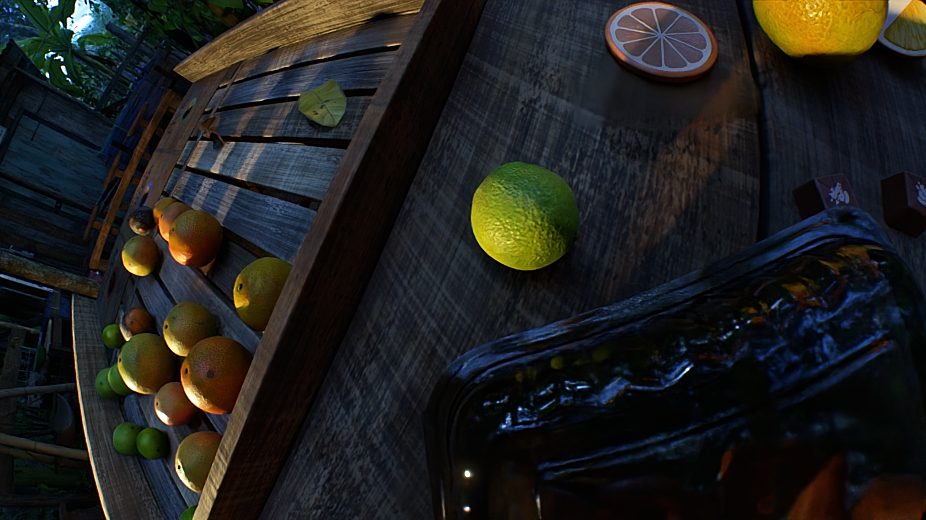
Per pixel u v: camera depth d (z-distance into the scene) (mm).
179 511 296
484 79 211
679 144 121
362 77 339
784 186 79
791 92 77
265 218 353
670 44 124
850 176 51
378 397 183
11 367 1719
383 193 207
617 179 140
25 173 2764
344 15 382
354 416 188
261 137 435
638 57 137
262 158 403
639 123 138
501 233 129
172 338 298
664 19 128
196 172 608
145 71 2553
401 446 164
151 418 391
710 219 105
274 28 465
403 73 191
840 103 54
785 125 80
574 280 142
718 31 109
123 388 400
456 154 206
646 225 125
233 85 593
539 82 184
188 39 2639
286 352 183
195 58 676
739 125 99
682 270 109
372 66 336
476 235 147
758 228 88
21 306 3008
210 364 237
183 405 297
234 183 761
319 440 195
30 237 2986
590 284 136
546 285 150
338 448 186
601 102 154
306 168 339
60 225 3280
